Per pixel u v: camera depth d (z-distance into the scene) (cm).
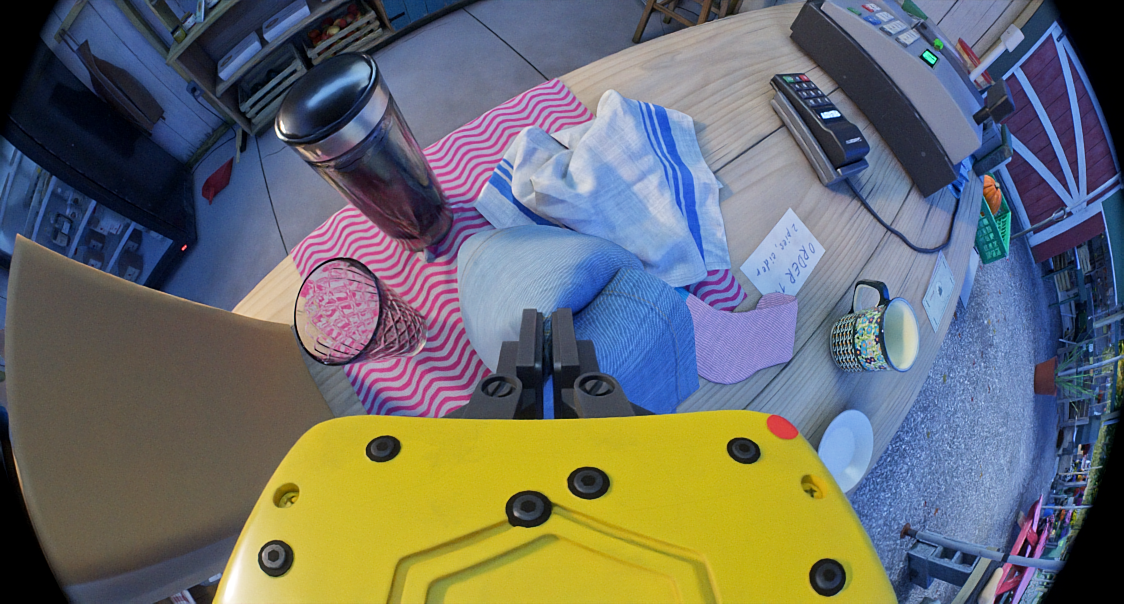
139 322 13.7
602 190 35.6
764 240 39.0
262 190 141.6
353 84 17.3
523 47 159.3
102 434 6.8
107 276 10.9
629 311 18.7
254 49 105.5
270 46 108.5
